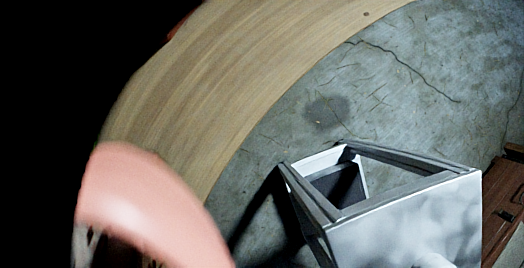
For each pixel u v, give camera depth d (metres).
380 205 0.391
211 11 0.069
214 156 0.192
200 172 0.190
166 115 0.128
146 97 0.091
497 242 1.237
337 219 0.378
